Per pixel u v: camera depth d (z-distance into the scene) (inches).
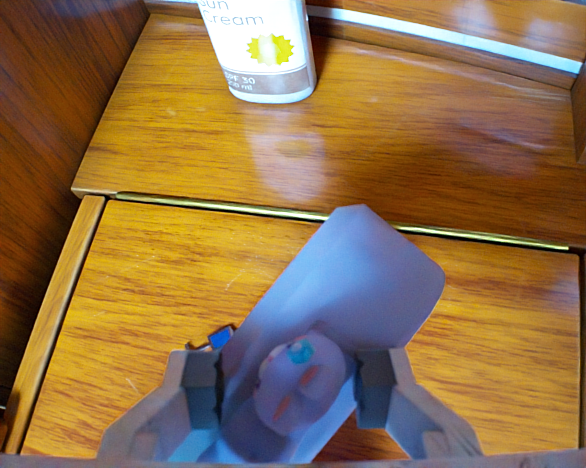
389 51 16.00
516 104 14.42
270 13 12.36
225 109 16.00
